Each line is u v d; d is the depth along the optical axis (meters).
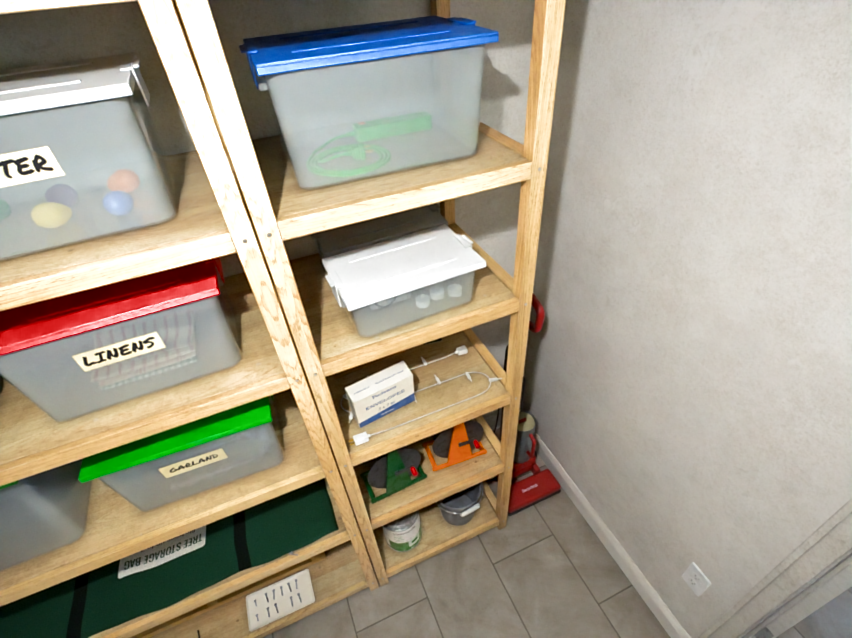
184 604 1.377
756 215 0.923
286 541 1.499
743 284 0.995
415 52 0.778
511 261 1.756
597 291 1.473
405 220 1.260
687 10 0.926
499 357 2.087
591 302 1.521
